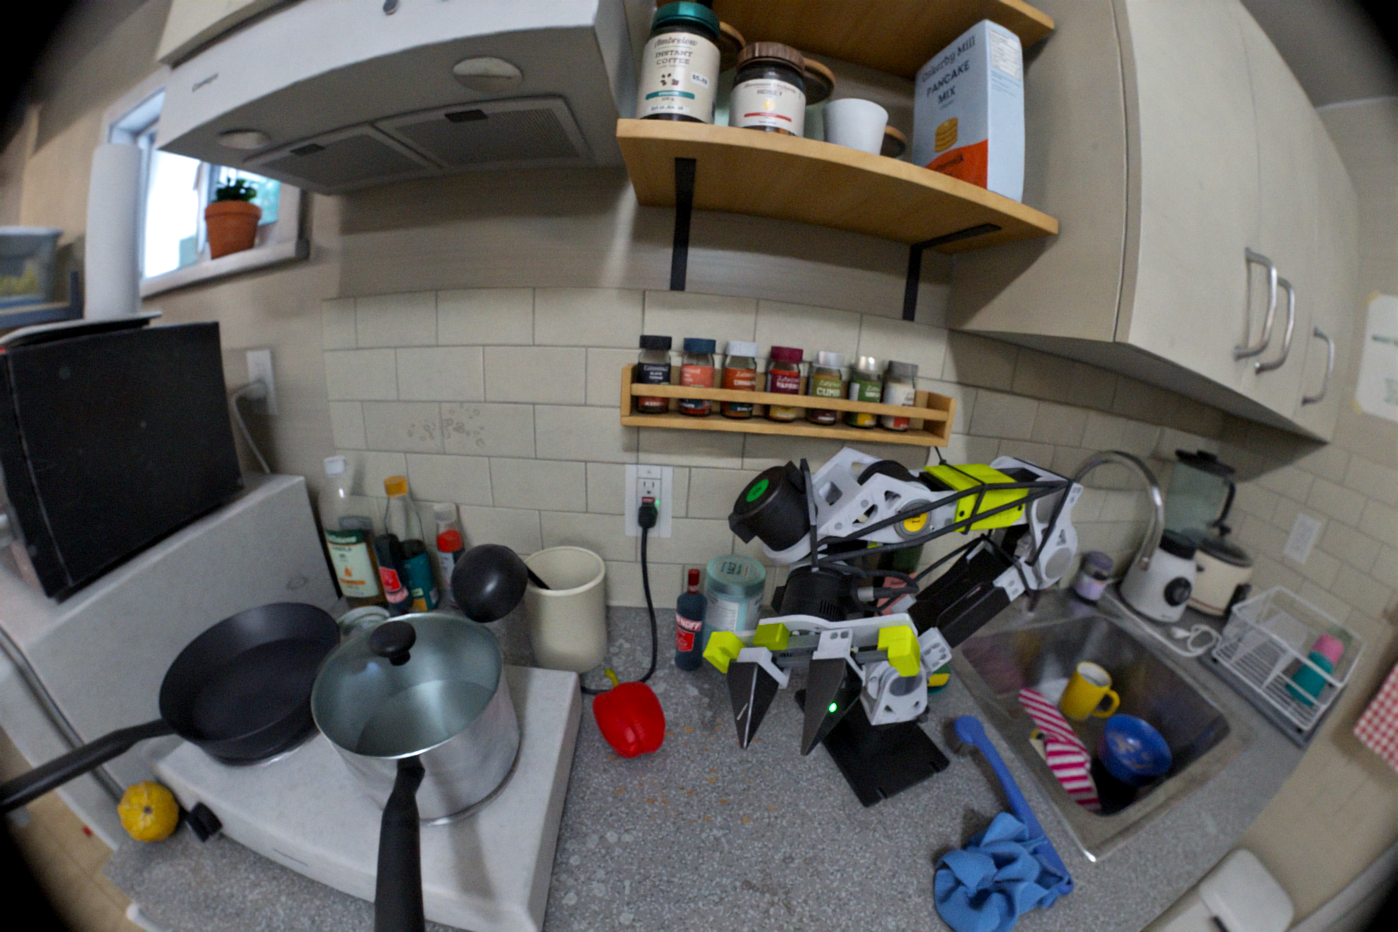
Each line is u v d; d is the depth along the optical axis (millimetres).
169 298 403
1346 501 348
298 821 183
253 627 317
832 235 525
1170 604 594
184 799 151
